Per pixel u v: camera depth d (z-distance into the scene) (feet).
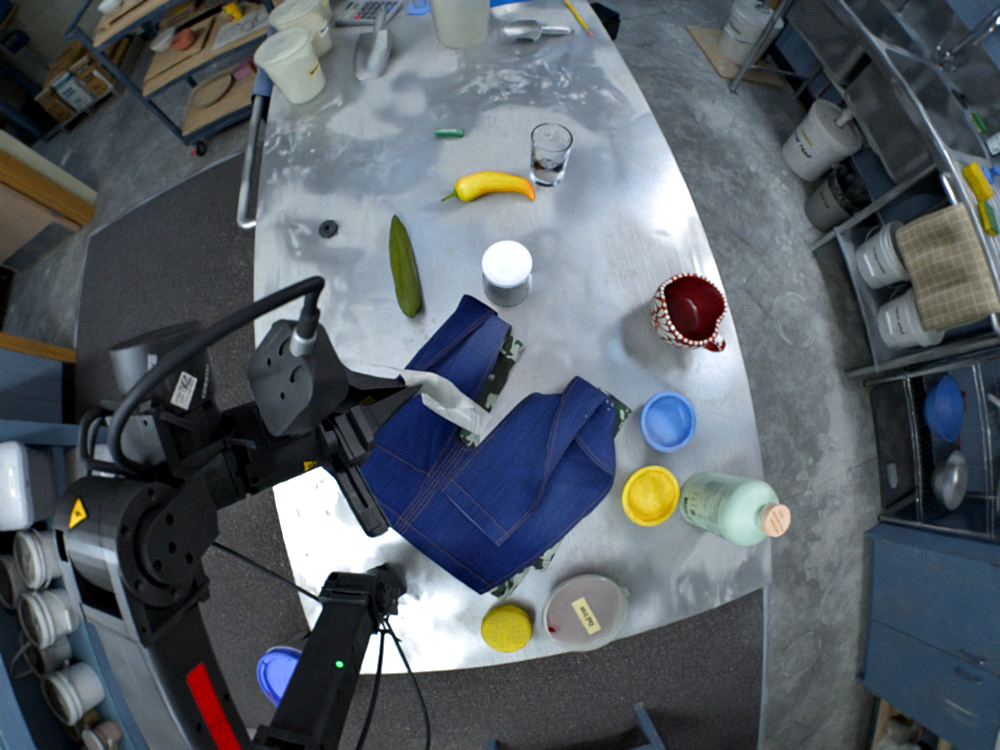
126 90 5.870
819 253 5.141
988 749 1.510
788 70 5.478
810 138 4.540
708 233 5.146
